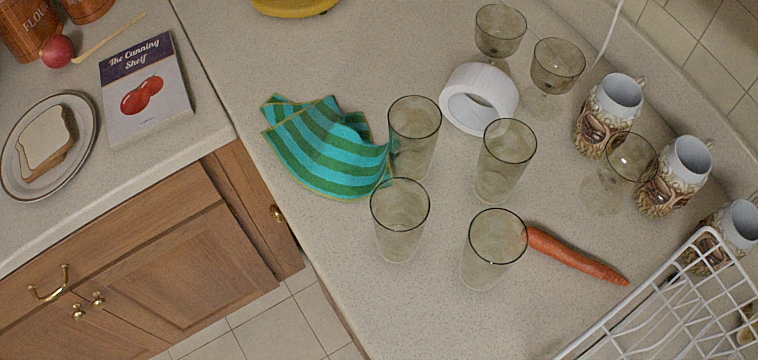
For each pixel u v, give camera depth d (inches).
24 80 31.44
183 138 28.68
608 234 26.06
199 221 36.30
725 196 27.26
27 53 31.47
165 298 42.66
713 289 24.42
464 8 34.06
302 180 27.06
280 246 49.80
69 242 28.61
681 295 24.33
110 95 29.38
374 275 24.94
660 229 26.20
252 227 43.44
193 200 33.78
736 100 24.01
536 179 27.61
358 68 31.22
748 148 24.32
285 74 30.97
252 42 32.35
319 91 30.32
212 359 56.68
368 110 29.66
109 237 31.00
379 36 32.58
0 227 25.60
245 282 50.53
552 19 33.84
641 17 27.78
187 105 28.88
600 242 25.84
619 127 24.53
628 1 28.03
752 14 20.11
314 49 31.99
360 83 30.64
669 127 29.60
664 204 24.42
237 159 34.49
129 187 27.50
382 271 25.04
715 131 26.10
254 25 33.14
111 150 28.29
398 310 24.11
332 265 25.15
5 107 30.23
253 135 28.78
